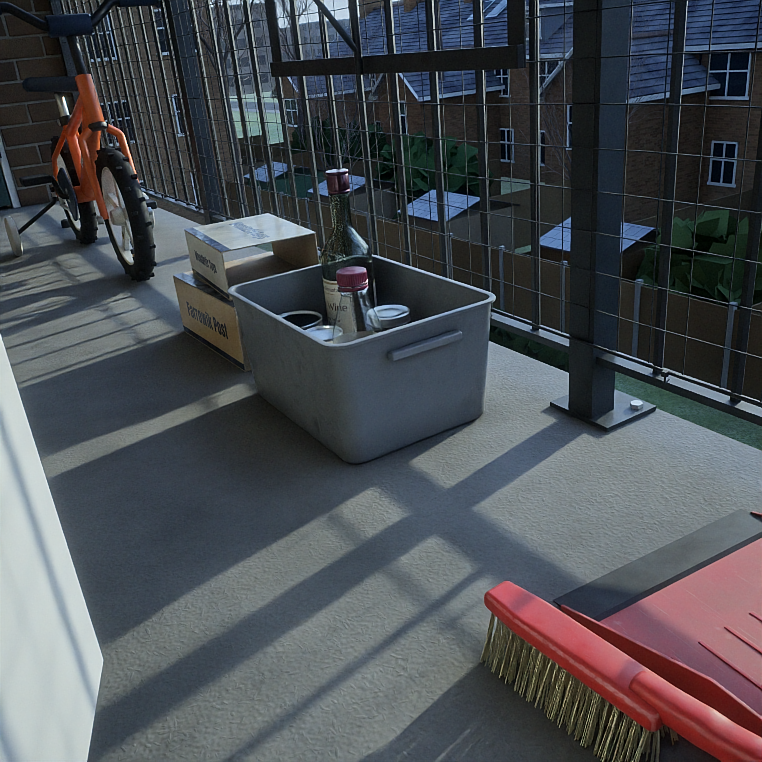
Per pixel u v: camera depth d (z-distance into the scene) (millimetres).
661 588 666
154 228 2341
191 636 672
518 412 1005
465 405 973
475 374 962
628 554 720
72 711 413
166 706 601
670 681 555
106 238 2269
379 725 566
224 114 1673
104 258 2033
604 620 638
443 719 566
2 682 326
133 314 1554
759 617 625
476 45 959
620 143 838
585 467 867
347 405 874
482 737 548
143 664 646
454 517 801
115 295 1695
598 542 741
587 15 785
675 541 730
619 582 680
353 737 558
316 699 594
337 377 858
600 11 770
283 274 1117
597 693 517
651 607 647
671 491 808
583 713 534
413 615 671
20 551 376
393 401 904
